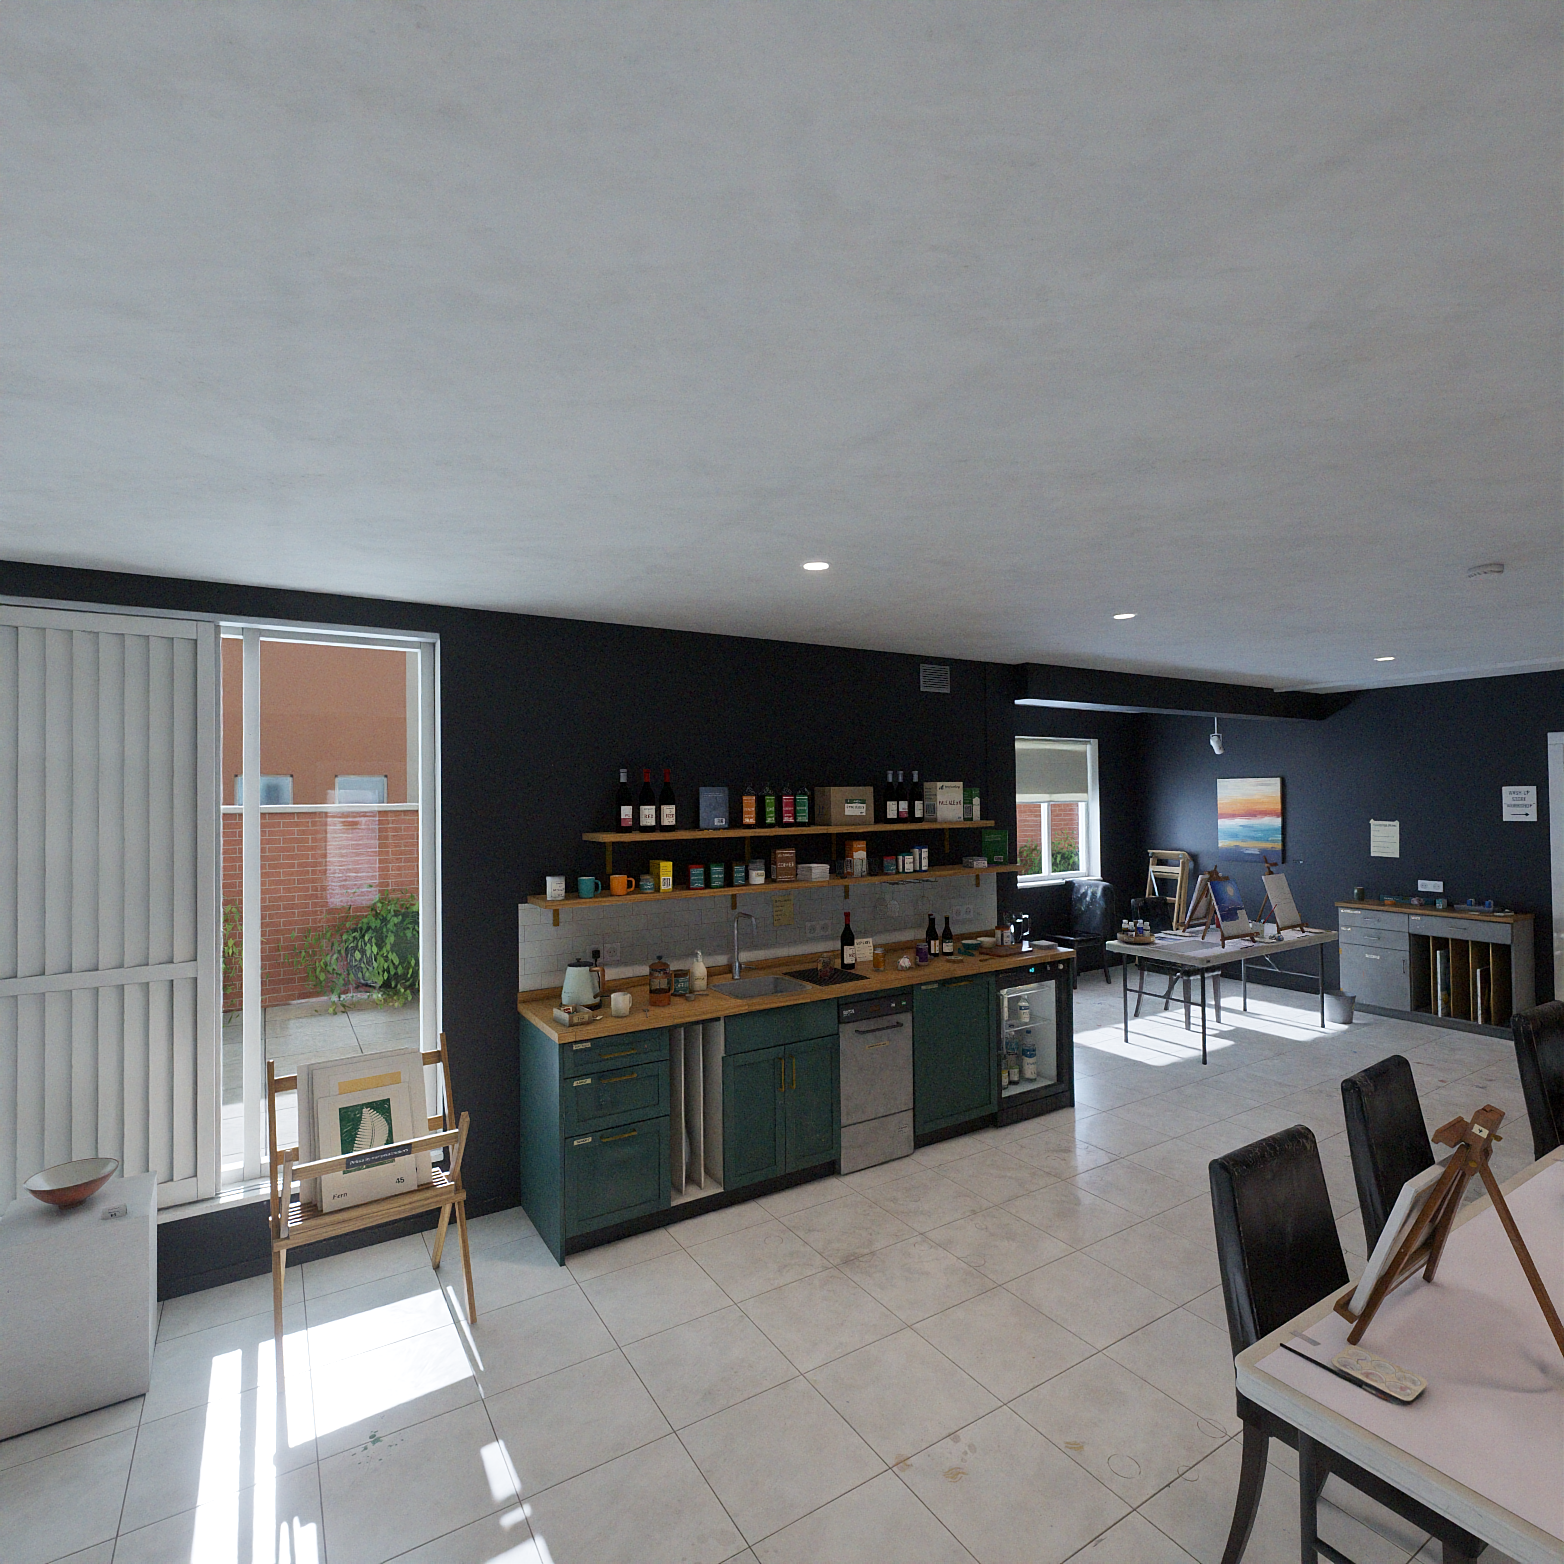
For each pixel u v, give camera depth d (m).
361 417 1.864
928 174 1.153
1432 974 6.465
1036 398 1.812
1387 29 0.941
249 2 0.893
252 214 1.216
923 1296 3.073
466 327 1.513
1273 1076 5.388
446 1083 3.221
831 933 4.735
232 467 2.133
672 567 3.112
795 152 1.111
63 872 3.009
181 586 3.184
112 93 1.006
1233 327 1.544
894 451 2.083
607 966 4.036
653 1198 3.513
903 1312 2.980
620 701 4.105
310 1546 2.072
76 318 1.471
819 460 2.134
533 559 2.986
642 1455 2.347
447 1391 2.610
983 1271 3.230
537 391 1.754
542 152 1.106
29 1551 2.068
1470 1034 6.251
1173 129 1.080
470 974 3.709
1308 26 0.937
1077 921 8.258
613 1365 2.720
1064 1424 2.443
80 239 1.265
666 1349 2.796
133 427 1.900
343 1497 2.217
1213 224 1.262
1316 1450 1.793
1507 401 1.853
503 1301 3.074
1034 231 1.273
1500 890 6.405
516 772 3.833
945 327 1.532
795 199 1.199
